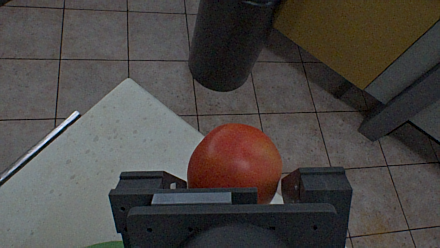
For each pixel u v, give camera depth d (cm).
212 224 16.9
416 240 157.3
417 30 127.0
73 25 170.5
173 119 58.0
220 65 151.4
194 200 17.6
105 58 166.0
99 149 53.2
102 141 53.8
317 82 185.9
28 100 149.2
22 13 167.6
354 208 158.0
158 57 172.4
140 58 170.0
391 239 155.1
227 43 138.2
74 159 51.7
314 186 18.7
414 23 125.9
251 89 175.3
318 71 189.4
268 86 178.2
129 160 53.4
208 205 17.2
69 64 160.7
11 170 56.1
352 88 189.0
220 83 163.6
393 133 181.2
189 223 16.9
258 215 16.6
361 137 176.0
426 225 161.6
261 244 15.9
